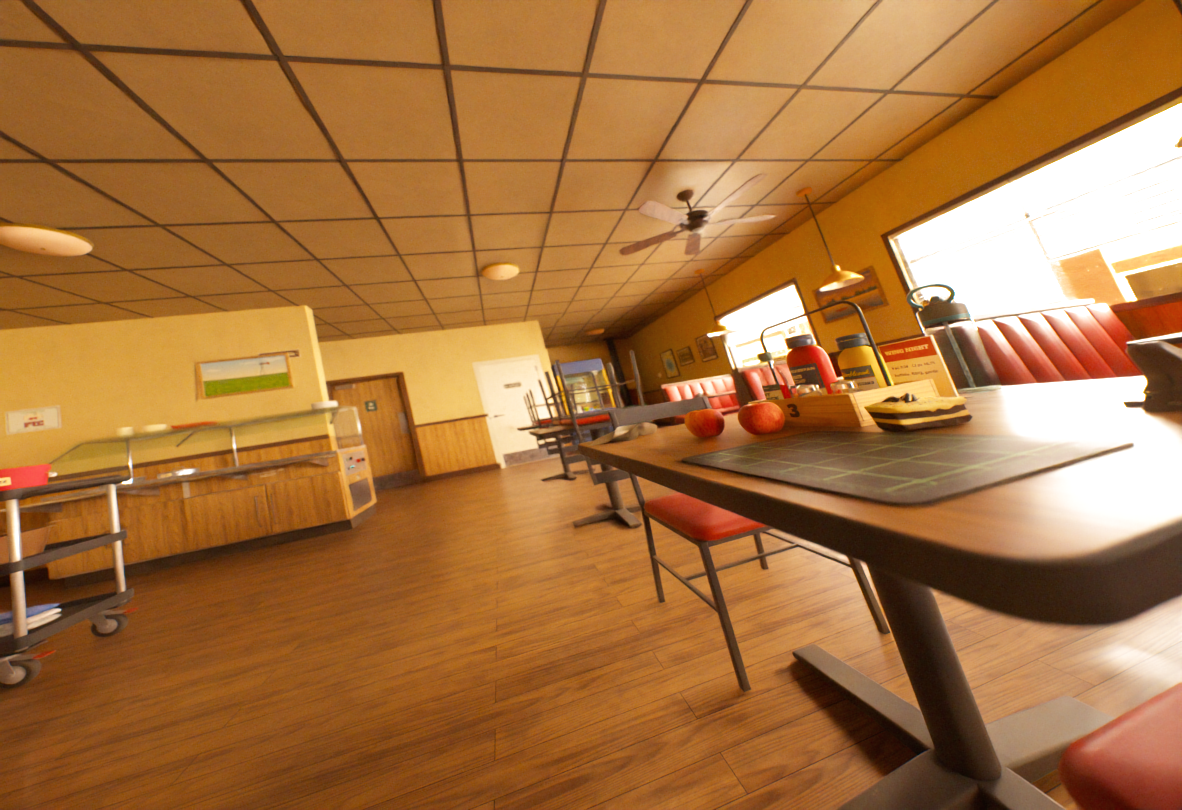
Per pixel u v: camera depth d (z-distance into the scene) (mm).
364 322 4915
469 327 5998
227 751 916
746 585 1281
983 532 181
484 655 1131
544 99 1905
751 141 2503
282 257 2996
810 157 2801
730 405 5590
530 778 721
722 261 4821
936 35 1906
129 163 1881
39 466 1601
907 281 3223
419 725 899
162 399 3602
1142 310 2130
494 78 1744
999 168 2534
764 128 2393
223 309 3788
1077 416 387
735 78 1969
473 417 5728
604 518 2266
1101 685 720
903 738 659
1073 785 282
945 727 579
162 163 1914
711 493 368
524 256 3710
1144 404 363
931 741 628
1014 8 1824
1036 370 1906
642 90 1948
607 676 959
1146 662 753
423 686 1036
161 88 1545
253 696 1115
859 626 991
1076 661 781
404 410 5648
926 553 182
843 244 3674
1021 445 308
